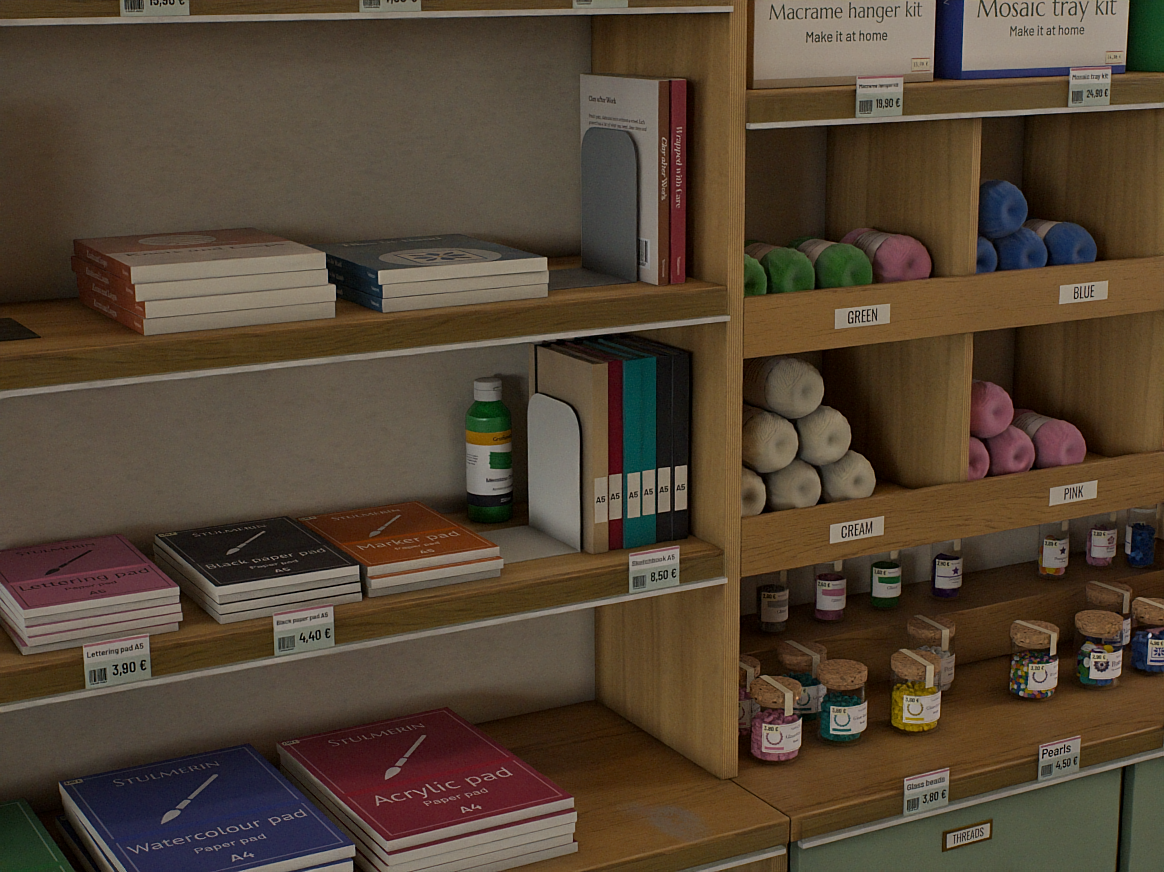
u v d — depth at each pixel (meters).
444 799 2.023
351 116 2.159
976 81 2.246
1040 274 2.292
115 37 2.019
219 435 2.158
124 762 2.180
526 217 2.286
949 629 2.449
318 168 2.152
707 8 2.000
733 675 2.193
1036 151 2.597
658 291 2.056
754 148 2.417
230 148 2.100
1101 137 2.489
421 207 2.220
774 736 2.244
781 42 2.128
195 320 1.847
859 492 2.287
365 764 2.114
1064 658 2.597
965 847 2.252
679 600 2.251
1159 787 2.388
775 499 2.251
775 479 2.249
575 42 2.272
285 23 2.102
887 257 2.270
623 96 2.111
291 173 2.139
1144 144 2.425
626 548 2.157
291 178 2.140
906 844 2.208
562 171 2.296
